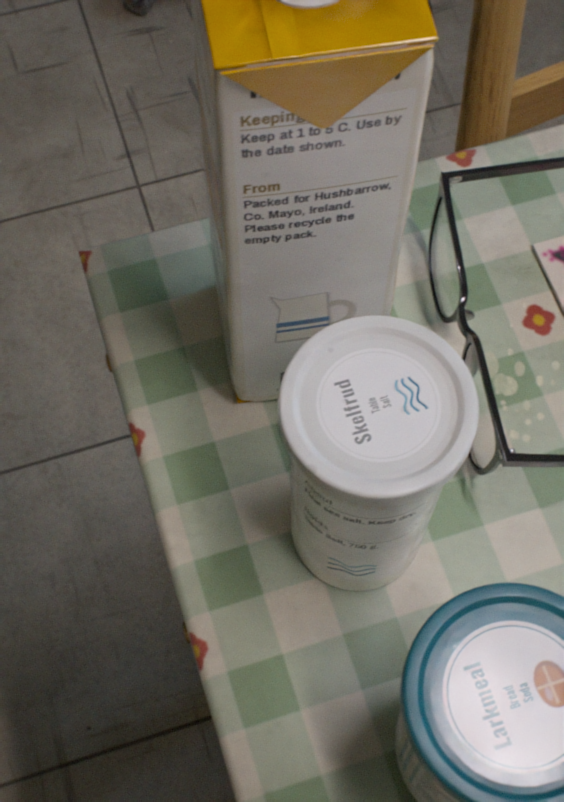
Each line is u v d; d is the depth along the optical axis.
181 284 0.568
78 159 1.531
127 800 1.192
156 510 0.521
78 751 1.212
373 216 0.421
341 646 0.494
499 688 0.393
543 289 0.570
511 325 0.559
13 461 1.349
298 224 0.416
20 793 1.193
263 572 0.507
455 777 0.379
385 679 0.488
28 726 1.222
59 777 1.200
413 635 0.496
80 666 1.249
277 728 0.479
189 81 1.589
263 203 0.402
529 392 0.546
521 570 0.509
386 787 0.470
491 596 0.405
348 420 0.401
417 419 0.402
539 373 0.550
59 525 1.316
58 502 1.328
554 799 0.376
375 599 0.502
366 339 0.415
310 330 0.487
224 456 0.530
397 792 0.469
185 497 0.521
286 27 0.347
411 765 0.434
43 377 1.395
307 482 0.419
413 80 0.361
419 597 0.503
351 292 0.465
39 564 1.297
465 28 1.635
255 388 0.527
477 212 0.588
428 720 0.388
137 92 1.580
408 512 0.420
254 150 0.376
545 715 0.389
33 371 1.398
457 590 0.505
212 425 0.536
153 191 1.511
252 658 0.491
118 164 1.529
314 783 0.470
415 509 0.421
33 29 1.624
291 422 0.399
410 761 0.432
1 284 1.449
